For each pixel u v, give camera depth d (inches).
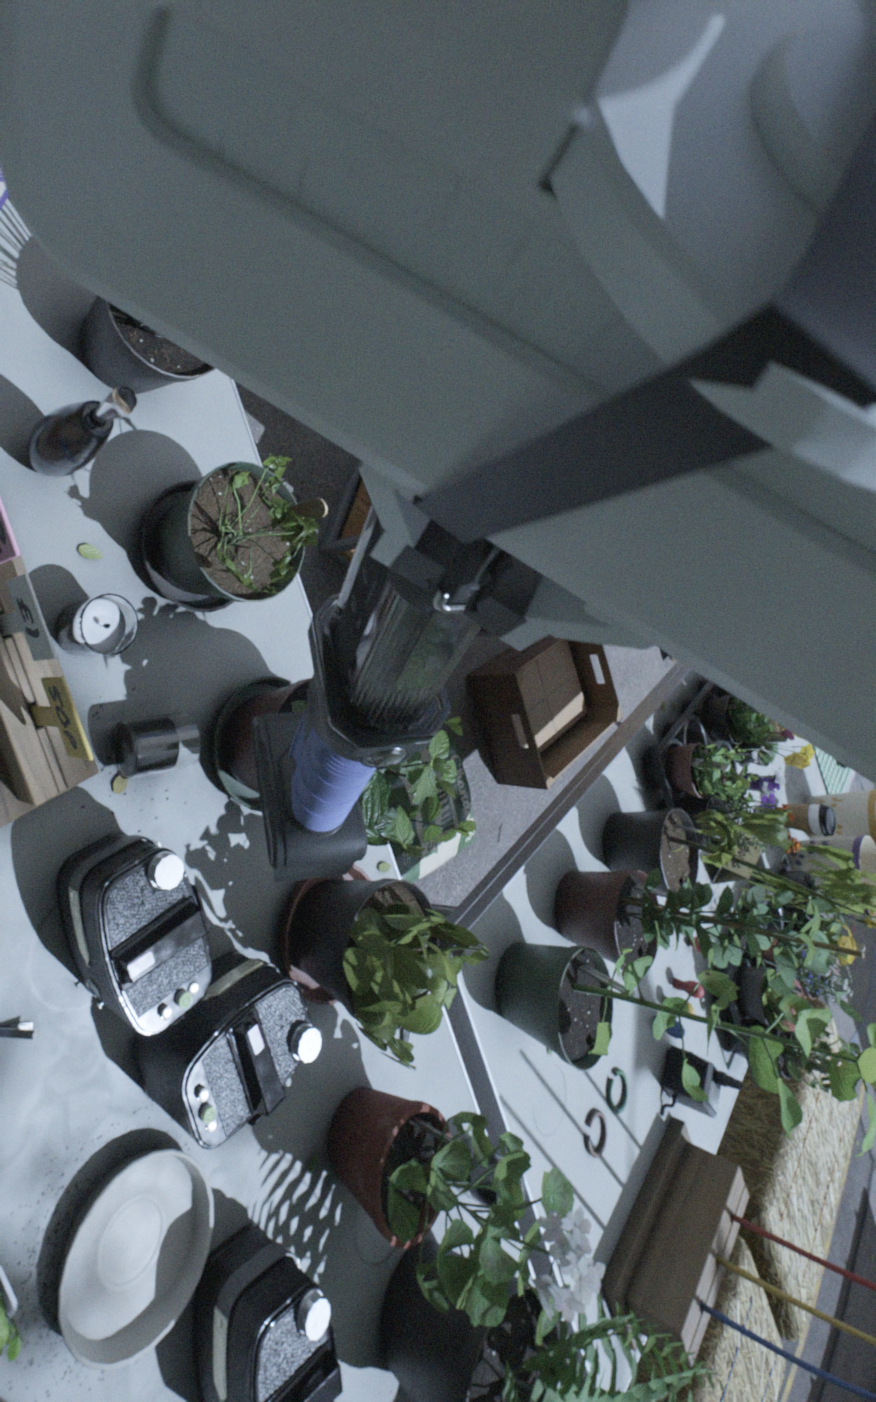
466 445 3.76
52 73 3.25
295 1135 27.24
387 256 3.19
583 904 38.65
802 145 2.18
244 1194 25.53
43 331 26.17
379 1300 28.40
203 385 30.49
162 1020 21.14
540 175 2.42
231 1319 22.30
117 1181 22.73
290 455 69.72
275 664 30.45
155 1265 23.05
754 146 2.27
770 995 48.11
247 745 26.05
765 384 2.01
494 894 37.31
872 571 3.01
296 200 3.21
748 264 2.04
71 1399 21.00
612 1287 36.81
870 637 3.28
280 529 24.98
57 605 24.80
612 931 36.75
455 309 3.16
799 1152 85.62
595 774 45.80
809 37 2.40
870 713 3.69
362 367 3.72
